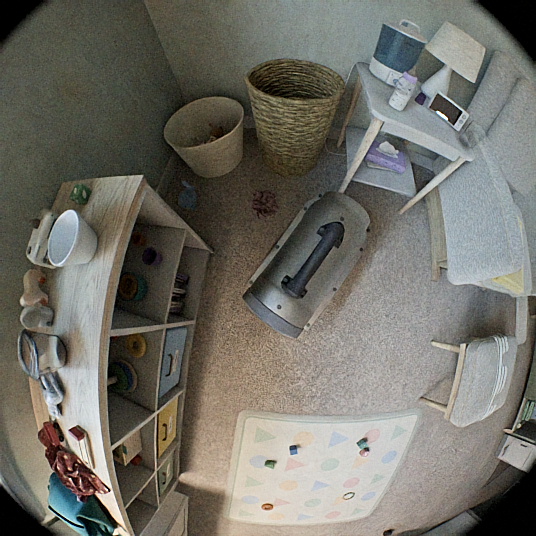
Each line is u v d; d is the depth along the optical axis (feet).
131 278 1.947
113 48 1.113
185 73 2.457
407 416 2.376
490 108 0.984
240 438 2.538
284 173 3.292
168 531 0.994
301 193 3.344
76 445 0.815
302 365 2.784
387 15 0.879
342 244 1.951
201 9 1.241
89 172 1.724
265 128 2.390
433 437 2.162
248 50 2.008
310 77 2.196
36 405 0.886
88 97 1.244
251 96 2.054
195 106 2.892
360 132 2.890
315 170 3.430
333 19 1.247
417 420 2.321
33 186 1.037
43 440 0.687
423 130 1.375
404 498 1.743
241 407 2.689
